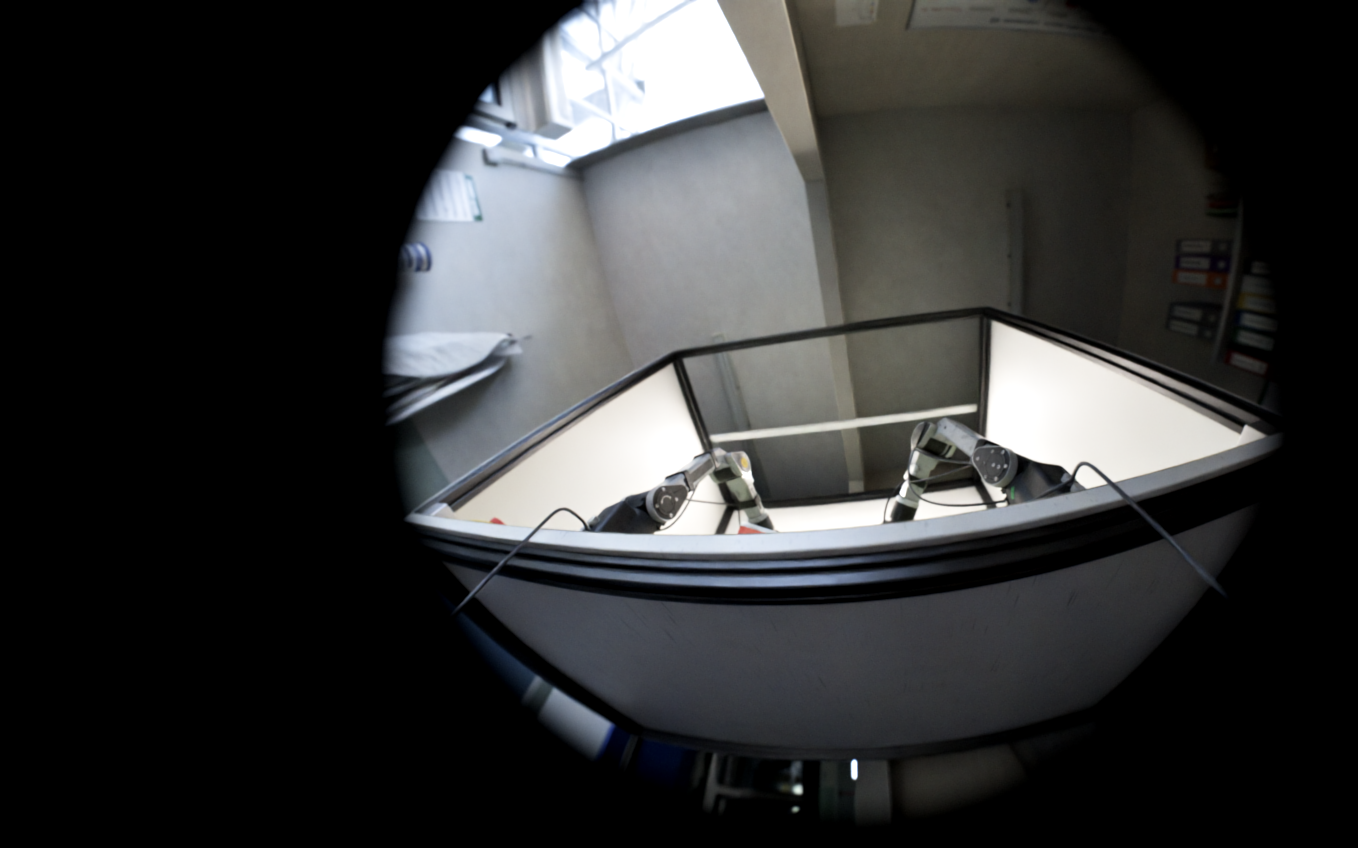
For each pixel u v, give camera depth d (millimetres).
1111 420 630
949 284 1932
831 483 2569
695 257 1892
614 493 889
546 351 1429
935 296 1965
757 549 270
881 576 237
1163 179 1355
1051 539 241
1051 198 1688
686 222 1806
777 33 395
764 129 1595
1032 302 1955
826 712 467
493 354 1057
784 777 2400
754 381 2222
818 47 952
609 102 1904
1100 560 278
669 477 557
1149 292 1668
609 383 1910
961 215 1764
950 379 2187
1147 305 1703
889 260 1886
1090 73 1069
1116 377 603
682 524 1231
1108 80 1101
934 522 271
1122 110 1392
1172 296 1493
